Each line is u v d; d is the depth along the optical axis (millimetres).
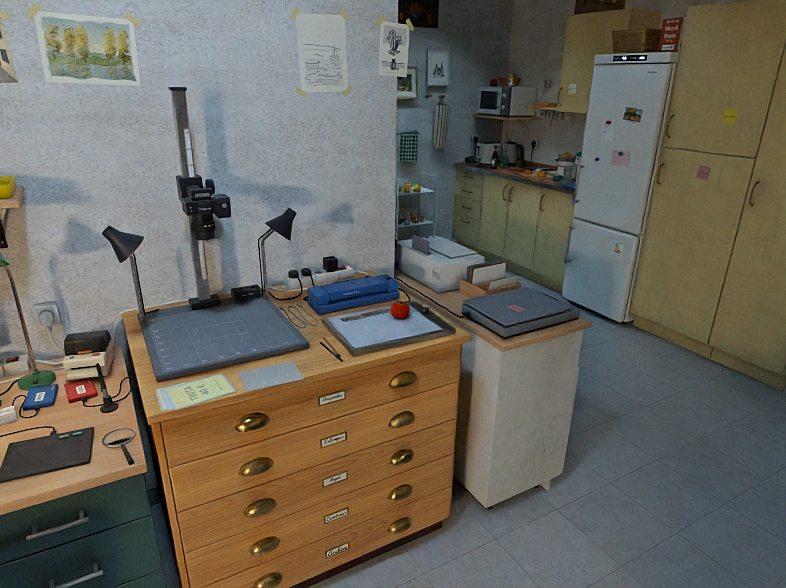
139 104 1742
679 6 3795
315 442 1637
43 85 1602
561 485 2394
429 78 4935
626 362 3464
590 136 3865
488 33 5128
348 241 2293
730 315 3282
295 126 2018
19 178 1649
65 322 1849
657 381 3248
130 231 1856
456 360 1820
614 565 1999
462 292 2336
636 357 3529
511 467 2169
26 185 1664
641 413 2929
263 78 1904
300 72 1959
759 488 2394
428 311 1898
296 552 1750
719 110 3128
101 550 1418
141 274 1921
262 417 1499
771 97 2889
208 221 1563
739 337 3257
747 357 3236
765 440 2721
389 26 2067
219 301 1912
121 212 1822
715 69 3108
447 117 5103
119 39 1657
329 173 2148
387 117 2191
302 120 2023
